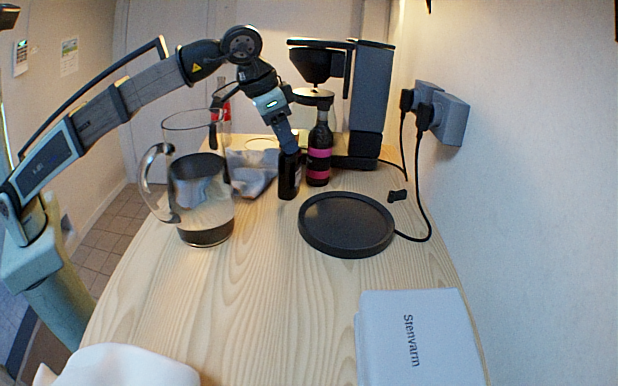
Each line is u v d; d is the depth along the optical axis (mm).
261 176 634
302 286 417
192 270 422
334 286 420
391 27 1399
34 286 386
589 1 63
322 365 306
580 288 142
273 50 1693
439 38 514
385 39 1499
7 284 293
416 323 281
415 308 300
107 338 277
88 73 1392
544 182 235
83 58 1262
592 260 132
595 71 105
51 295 445
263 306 381
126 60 360
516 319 249
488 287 338
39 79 846
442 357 238
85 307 600
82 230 1587
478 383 197
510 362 226
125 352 226
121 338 286
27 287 365
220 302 378
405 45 760
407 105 574
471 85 410
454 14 417
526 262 258
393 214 586
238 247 478
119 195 2113
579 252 157
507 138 317
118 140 2049
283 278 428
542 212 237
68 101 349
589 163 147
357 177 710
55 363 691
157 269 412
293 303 389
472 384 199
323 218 536
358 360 293
